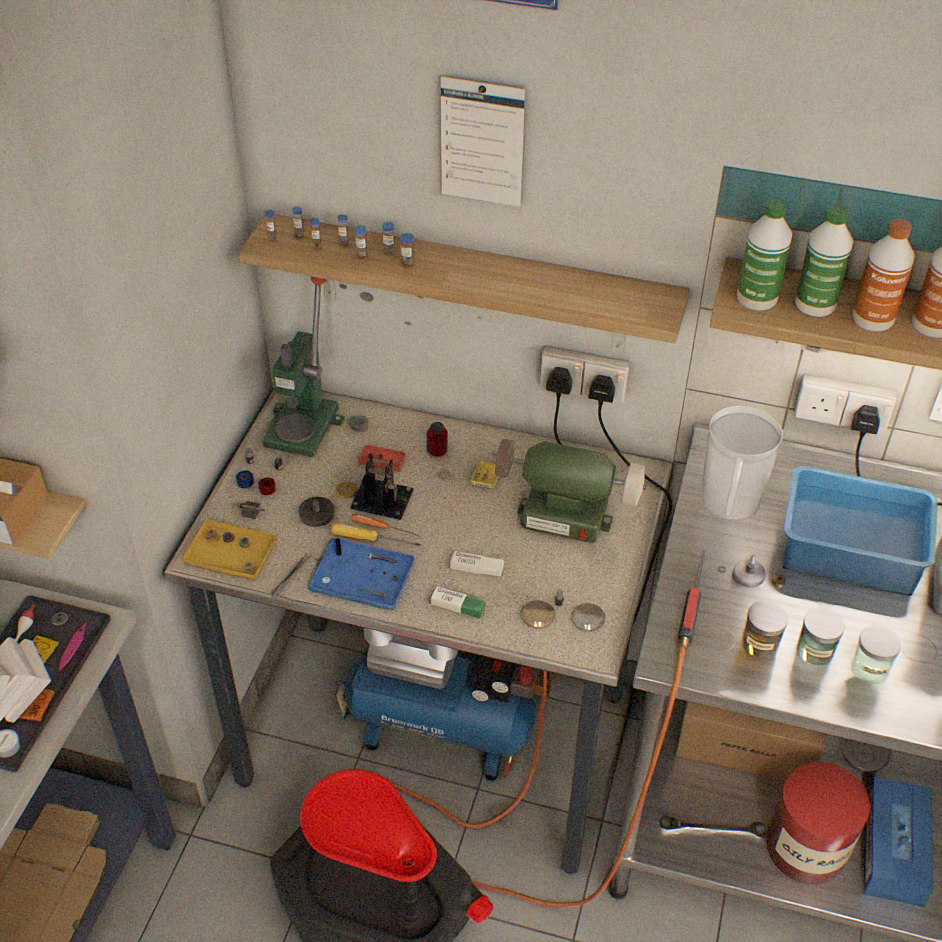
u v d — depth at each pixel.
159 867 2.868
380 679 2.947
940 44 1.913
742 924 2.791
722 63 2.027
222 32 2.235
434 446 2.635
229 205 2.412
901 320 2.153
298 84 2.270
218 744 2.969
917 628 2.278
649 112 2.120
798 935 2.775
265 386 2.788
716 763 2.858
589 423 2.645
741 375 2.449
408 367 2.677
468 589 2.406
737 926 2.788
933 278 2.056
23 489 2.176
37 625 2.331
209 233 2.352
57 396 2.079
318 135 2.334
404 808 2.527
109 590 2.442
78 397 2.066
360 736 3.114
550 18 2.054
